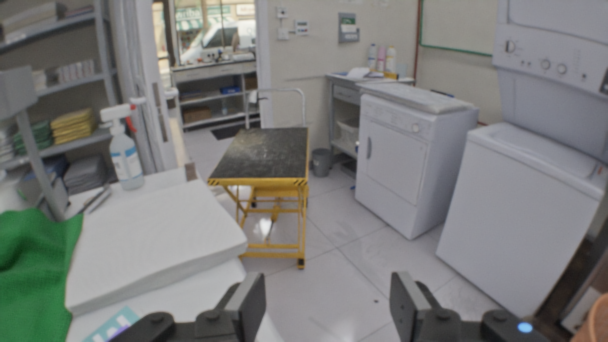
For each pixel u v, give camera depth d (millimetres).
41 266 401
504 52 1032
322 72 2316
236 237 513
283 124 2348
